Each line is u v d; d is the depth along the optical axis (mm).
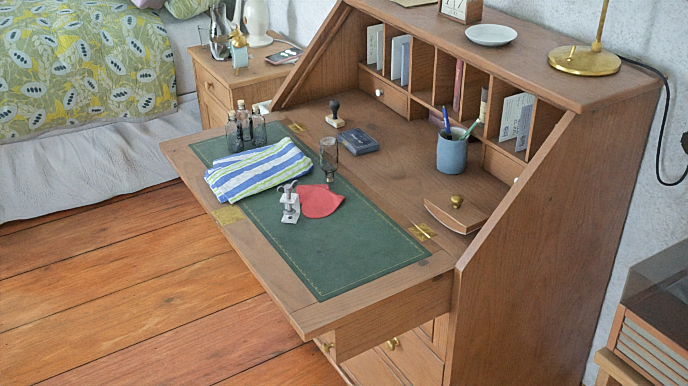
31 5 2544
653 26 1220
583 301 1463
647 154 1317
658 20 1208
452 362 1291
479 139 1438
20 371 1981
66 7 2527
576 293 1427
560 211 1237
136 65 2507
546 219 1225
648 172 1327
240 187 1383
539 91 1170
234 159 1470
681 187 1272
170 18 2671
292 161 1442
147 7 2667
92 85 2459
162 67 2572
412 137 1593
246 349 2041
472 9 1427
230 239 1274
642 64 1215
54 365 1999
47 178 2577
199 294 2256
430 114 1645
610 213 1340
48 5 2550
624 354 950
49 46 2372
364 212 1330
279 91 1723
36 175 2539
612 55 1240
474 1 1420
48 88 2373
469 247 1167
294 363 1990
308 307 1102
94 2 2596
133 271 2366
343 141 1553
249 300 2227
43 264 2408
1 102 2296
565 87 1156
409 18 1481
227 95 2302
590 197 1270
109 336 2097
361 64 1783
